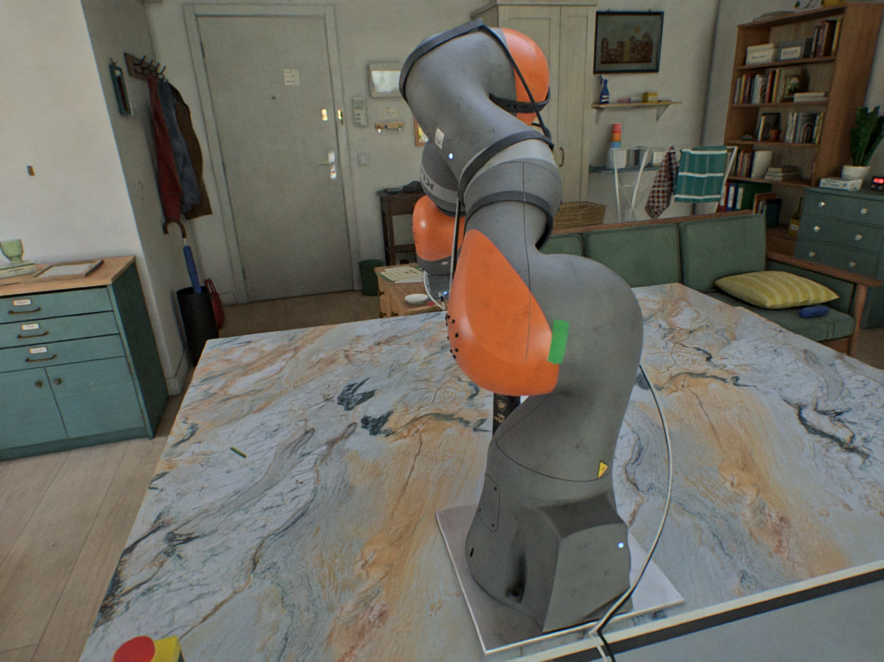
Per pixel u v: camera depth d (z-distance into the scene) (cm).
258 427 123.4
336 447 114.7
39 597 178.9
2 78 241.8
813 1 402.5
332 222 457.5
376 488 101.5
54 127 252.9
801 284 272.0
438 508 95.7
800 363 142.5
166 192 335.9
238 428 123.3
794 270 298.2
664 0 472.0
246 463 110.6
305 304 450.6
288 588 80.7
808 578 78.7
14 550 199.4
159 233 321.8
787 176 422.9
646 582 78.0
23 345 238.2
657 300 192.6
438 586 79.9
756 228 303.5
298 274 464.1
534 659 69.9
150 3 375.0
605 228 295.2
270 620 75.6
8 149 250.9
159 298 299.7
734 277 290.4
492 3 387.9
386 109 439.4
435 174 99.4
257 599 79.1
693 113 515.4
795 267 297.8
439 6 425.1
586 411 69.8
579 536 66.5
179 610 77.8
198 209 399.8
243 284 452.9
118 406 256.7
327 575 82.7
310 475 106.0
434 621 74.5
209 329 336.8
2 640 164.3
